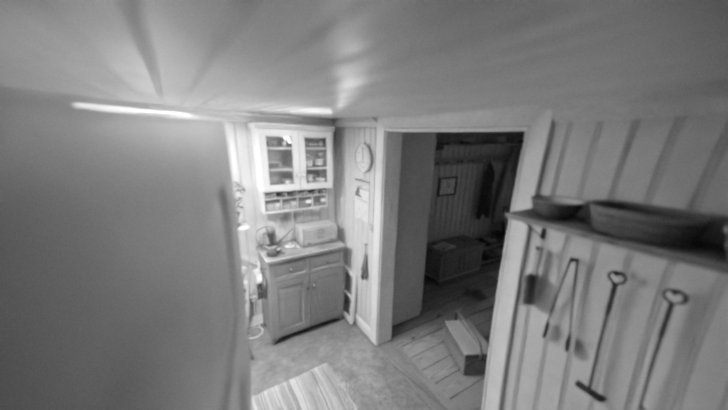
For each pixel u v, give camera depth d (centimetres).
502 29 35.7
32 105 11.8
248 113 234.7
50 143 12.3
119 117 18.0
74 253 12.9
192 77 79.1
